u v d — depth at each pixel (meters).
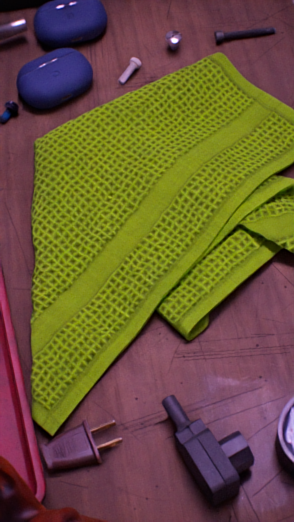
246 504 0.594
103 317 0.656
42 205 0.683
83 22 0.769
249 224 0.667
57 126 0.745
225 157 0.698
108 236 0.674
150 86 0.733
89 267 0.669
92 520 0.422
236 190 0.675
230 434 0.585
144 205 0.680
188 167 0.686
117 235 0.674
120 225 0.677
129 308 0.655
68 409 0.623
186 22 0.791
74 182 0.690
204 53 0.773
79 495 0.603
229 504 0.595
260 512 0.591
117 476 0.608
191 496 0.599
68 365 0.638
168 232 0.674
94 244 0.673
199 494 0.599
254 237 0.672
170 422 0.624
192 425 0.589
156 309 0.655
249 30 0.775
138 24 0.793
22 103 0.759
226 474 0.565
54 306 0.654
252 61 0.766
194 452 0.574
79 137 0.705
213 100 0.736
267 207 0.674
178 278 0.653
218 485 0.563
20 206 0.711
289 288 0.665
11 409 0.630
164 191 0.680
